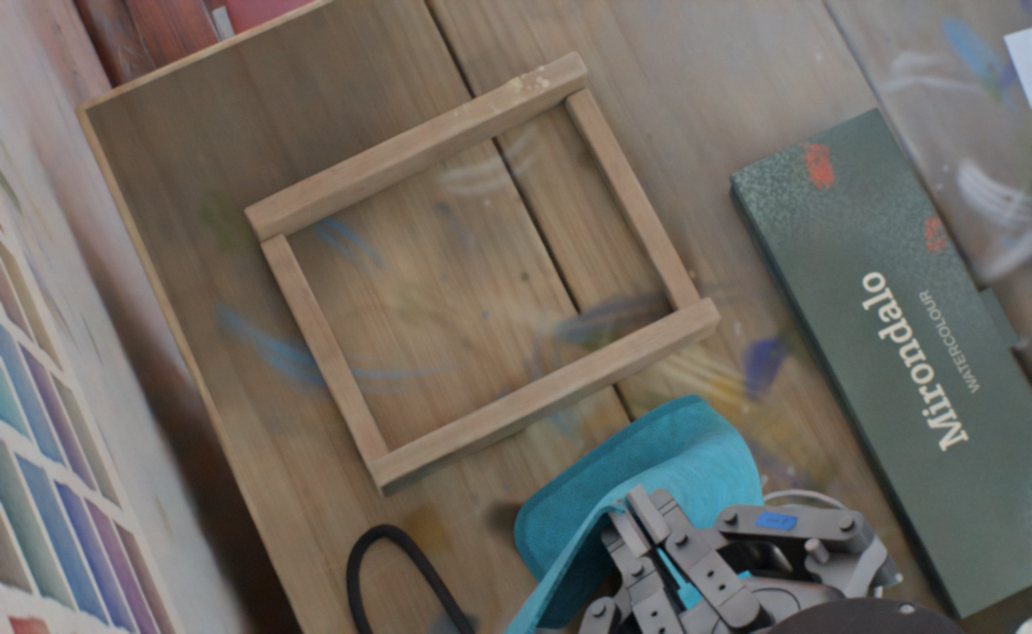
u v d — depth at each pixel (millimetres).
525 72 936
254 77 936
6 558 379
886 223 894
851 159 901
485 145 928
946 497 864
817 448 893
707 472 799
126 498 627
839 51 939
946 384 876
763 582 631
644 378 901
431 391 900
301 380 901
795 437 895
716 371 902
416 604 877
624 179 911
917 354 879
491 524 885
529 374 902
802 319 889
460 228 917
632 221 907
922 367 878
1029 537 860
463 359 903
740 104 933
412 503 888
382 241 917
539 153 927
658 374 901
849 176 899
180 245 916
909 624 502
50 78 1352
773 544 648
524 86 902
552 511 884
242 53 939
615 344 872
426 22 943
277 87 935
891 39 941
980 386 876
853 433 890
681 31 941
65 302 760
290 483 890
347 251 915
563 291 911
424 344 905
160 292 911
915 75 937
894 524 885
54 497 476
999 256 914
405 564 881
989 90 934
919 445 869
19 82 1043
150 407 939
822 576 628
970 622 874
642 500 696
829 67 937
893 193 897
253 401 899
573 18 943
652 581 660
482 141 925
